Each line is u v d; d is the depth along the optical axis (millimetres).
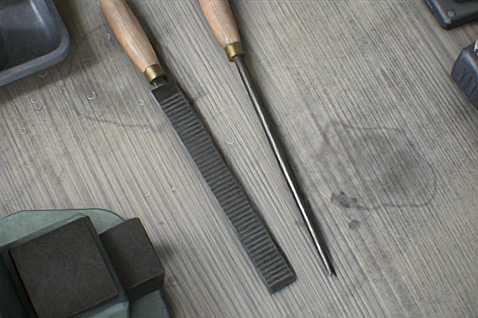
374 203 943
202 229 918
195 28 1000
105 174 930
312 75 991
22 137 938
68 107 954
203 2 990
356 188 947
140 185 929
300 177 947
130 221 837
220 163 934
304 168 951
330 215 934
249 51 995
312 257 916
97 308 787
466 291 916
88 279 783
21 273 780
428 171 961
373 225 934
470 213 947
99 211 899
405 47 1013
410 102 989
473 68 956
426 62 1008
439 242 933
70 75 967
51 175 925
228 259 909
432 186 955
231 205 920
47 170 927
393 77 998
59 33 947
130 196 924
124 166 935
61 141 940
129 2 1005
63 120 948
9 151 931
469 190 957
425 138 974
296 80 987
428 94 994
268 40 1002
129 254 825
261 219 926
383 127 975
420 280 917
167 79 975
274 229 924
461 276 922
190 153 934
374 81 994
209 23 990
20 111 948
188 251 908
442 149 971
